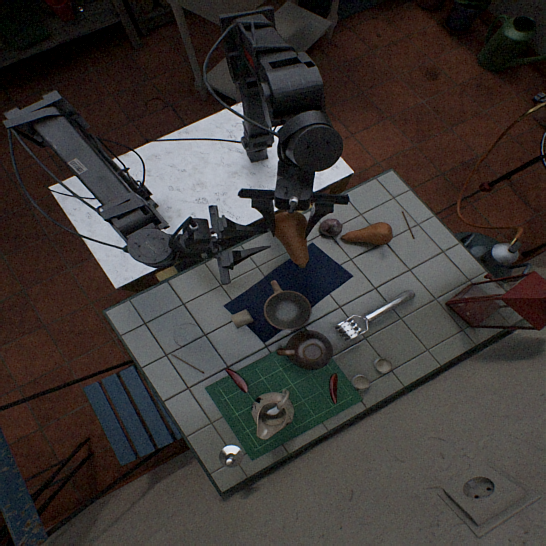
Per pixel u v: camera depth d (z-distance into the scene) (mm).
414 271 823
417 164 1707
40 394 909
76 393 1449
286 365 768
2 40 1645
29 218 1638
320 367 708
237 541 559
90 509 1219
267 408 730
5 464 757
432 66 1847
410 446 570
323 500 547
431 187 1676
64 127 485
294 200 394
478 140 1739
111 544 814
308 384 758
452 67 1846
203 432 737
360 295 809
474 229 1624
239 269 824
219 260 550
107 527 944
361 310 800
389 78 1829
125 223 506
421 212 859
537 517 335
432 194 1668
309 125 371
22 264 1584
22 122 465
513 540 325
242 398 751
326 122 374
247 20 473
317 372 764
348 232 821
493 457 446
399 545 387
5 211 1647
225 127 967
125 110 1782
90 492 1359
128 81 1824
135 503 1024
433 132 1750
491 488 393
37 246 1605
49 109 475
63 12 1610
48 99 474
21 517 725
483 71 1839
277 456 726
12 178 1689
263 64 392
